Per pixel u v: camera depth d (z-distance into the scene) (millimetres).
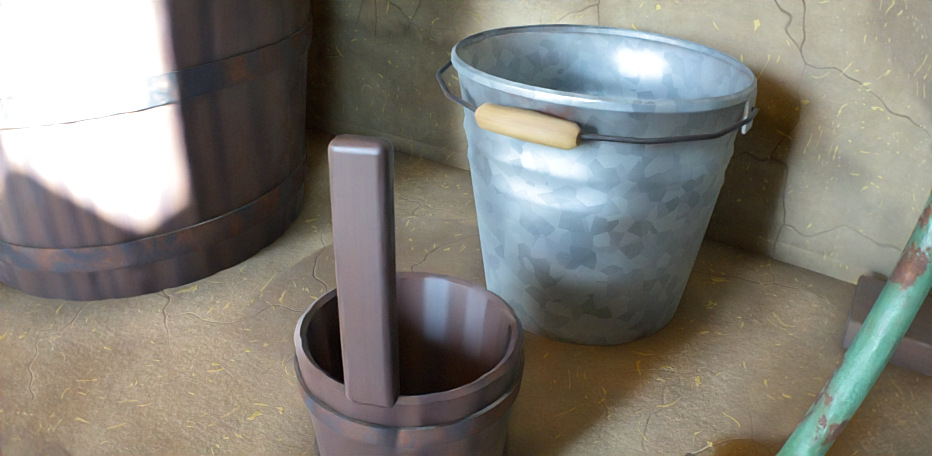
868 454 538
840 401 377
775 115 790
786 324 725
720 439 574
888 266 764
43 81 605
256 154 790
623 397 627
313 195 988
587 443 575
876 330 358
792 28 740
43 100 611
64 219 682
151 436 561
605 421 599
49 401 583
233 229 791
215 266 796
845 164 758
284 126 827
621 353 685
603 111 555
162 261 750
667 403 619
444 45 1018
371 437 438
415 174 1057
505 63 777
